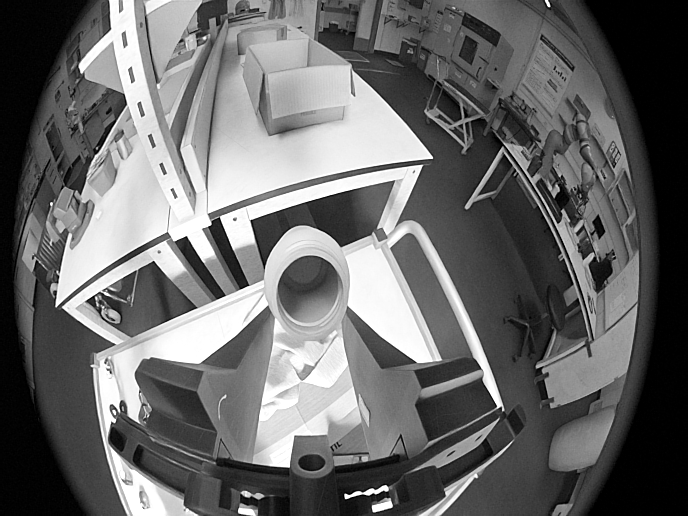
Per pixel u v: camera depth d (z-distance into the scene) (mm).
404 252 1495
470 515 675
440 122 2345
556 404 848
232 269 1254
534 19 1018
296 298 159
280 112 400
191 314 299
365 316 361
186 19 130
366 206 1630
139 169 379
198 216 342
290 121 461
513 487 709
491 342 1270
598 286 1070
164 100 559
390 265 407
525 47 1592
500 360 1210
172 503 149
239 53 781
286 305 135
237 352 72
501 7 1535
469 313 1354
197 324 307
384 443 66
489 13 1880
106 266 254
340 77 416
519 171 1140
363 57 3642
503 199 2142
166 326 279
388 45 3903
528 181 1068
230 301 325
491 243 1719
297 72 368
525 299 1501
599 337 480
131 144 428
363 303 371
